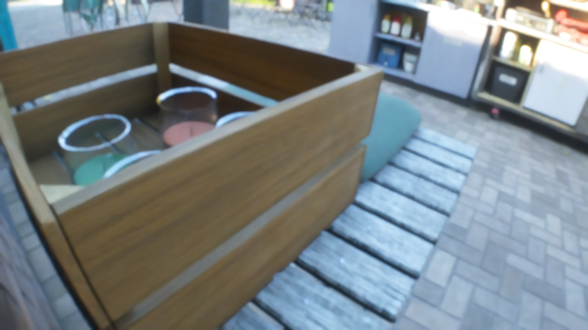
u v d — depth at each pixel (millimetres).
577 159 2229
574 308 1022
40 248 1075
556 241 1366
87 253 116
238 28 5357
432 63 2893
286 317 255
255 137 182
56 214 101
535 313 1013
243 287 241
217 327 240
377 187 426
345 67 323
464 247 1322
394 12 3220
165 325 176
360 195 408
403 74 3206
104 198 115
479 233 1407
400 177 452
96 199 112
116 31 428
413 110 589
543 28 2144
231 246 211
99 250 121
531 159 2126
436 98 3036
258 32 5118
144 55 486
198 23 3866
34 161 389
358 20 3173
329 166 306
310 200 280
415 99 2926
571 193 1765
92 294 124
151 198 136
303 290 280
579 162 2183
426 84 3013
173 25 471
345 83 251
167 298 171
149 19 6076
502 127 2593
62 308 884
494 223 1471
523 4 2839
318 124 237
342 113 264
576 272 1187
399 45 3286
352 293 282
